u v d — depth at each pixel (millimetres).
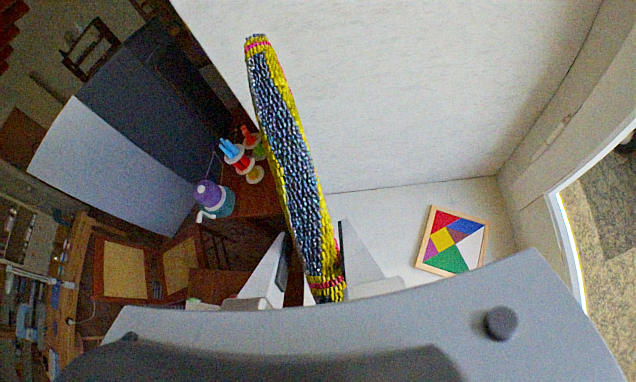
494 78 184
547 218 214
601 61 82
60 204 2117
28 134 2650
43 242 1607
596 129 111
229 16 147
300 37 171
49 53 1092
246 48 74
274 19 154
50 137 668
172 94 999
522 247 291
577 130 141
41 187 1796
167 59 992
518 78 174
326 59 193
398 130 286
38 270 1453
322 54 188
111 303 1685
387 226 410
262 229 1060
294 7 144
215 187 703
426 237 368
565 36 103
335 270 84
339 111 259
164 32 982
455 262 334
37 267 1448
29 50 914
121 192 1189
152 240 1671
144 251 1070
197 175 1617
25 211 1507
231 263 1515
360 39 171
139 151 1201
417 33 158
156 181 1401
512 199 322
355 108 254
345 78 214
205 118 1316
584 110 123
